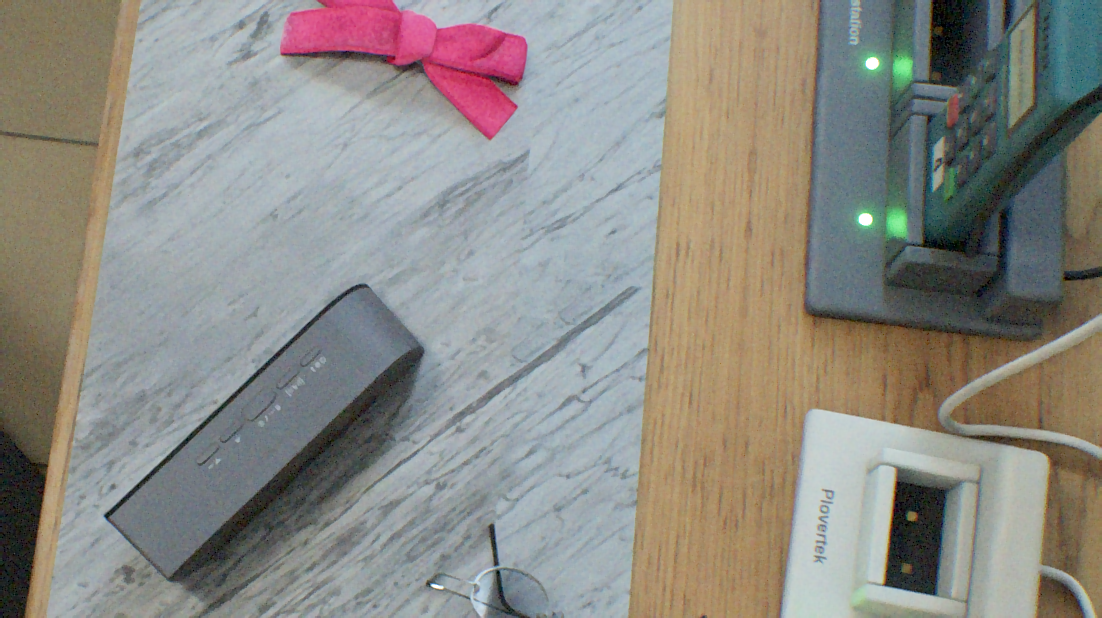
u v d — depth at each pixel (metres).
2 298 1.845
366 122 0.995
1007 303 0.942
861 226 0.979
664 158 0.998
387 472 0.948
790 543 0.942
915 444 0.950
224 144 0.990
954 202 0.906
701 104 1.006
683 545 0.945
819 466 0.945
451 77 0.993
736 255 0.985
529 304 0.973
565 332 0.970
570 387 0.962
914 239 0.939
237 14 1.009
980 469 0.923
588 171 0.993
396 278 0.974
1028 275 0.934
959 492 0.923
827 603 0.928
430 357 0.964
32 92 1.901
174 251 0.974
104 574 0.930
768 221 0.991
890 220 0.970
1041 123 0.814
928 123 0.966
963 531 0.915
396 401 0.957
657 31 1.014
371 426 0.953
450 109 0.999
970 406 0.969
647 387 0.965
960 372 0.973
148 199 0.980
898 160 0.969
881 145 0.991
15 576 1.763
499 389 0.961
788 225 0.991
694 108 1.006
